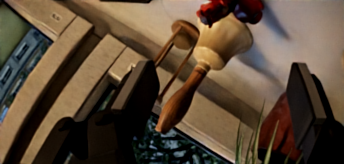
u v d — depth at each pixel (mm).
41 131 326
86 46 402
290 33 186
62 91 372
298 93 74
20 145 329
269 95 323
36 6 390
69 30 383
